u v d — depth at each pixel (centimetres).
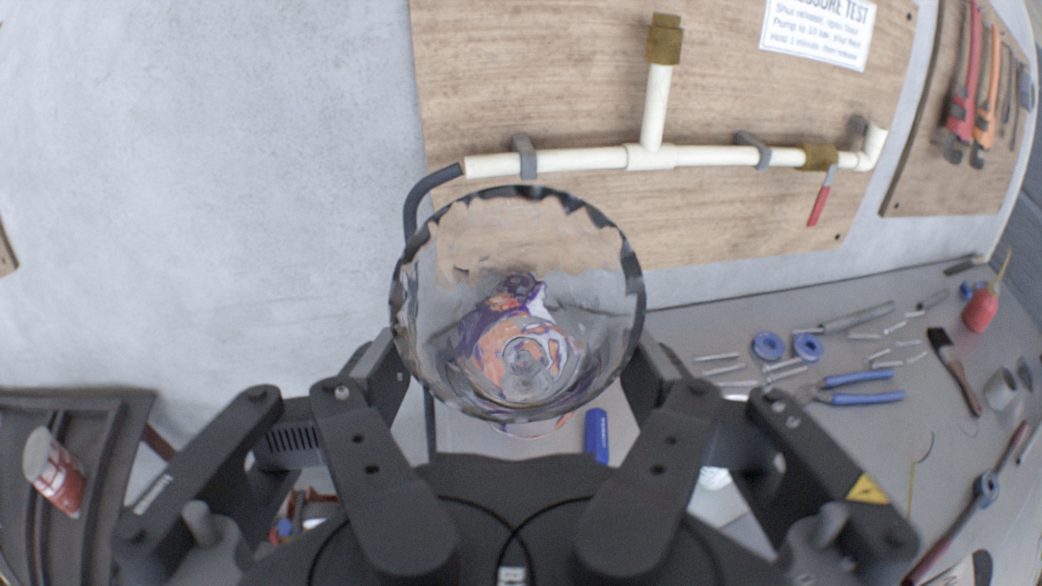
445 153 42.7
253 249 47.5
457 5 33.0
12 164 26.6
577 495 6.6
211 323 53.7
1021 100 41.9
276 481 8.6
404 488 5.6
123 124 32.5
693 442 6.9
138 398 57.1
